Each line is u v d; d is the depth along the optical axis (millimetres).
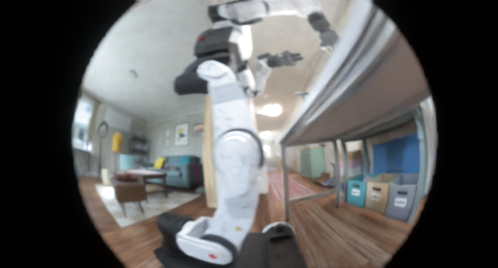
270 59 523
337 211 704
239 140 255
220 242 232
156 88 1865
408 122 257
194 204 1252
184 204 1193
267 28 1079
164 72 1519
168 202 1127
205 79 359
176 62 1408
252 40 1308
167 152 2991
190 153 2929
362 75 96
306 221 718
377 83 136
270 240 372
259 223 820
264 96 3085
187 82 383
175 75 1720
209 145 1380
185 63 1511
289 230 420
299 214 878
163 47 968
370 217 368
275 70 2056
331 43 260
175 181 1916
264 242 380
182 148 2978
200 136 3010
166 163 2575
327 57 1352
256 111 4053
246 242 387
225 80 321
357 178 828
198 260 214
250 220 256
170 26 658
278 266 196
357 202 631
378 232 178
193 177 2121
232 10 196
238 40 376
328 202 959
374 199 436
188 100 2761
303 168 2582
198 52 386
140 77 1299
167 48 1028
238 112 321
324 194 826
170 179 1931
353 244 241
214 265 206
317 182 1892
